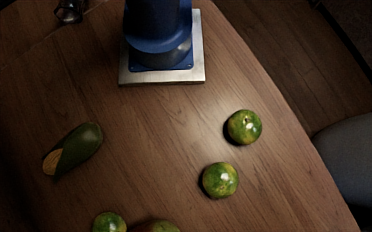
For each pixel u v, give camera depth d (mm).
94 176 393
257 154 411
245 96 431
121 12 458
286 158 411
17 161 390
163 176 398
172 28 329
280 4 1519
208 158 407
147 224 308
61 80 425
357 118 930
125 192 390
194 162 405
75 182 389
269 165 408
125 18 354
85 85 424
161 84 424
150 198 390
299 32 1479
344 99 1396
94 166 396
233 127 371
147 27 305
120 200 387
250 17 1482
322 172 408
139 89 426
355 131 859
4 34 442
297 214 391
